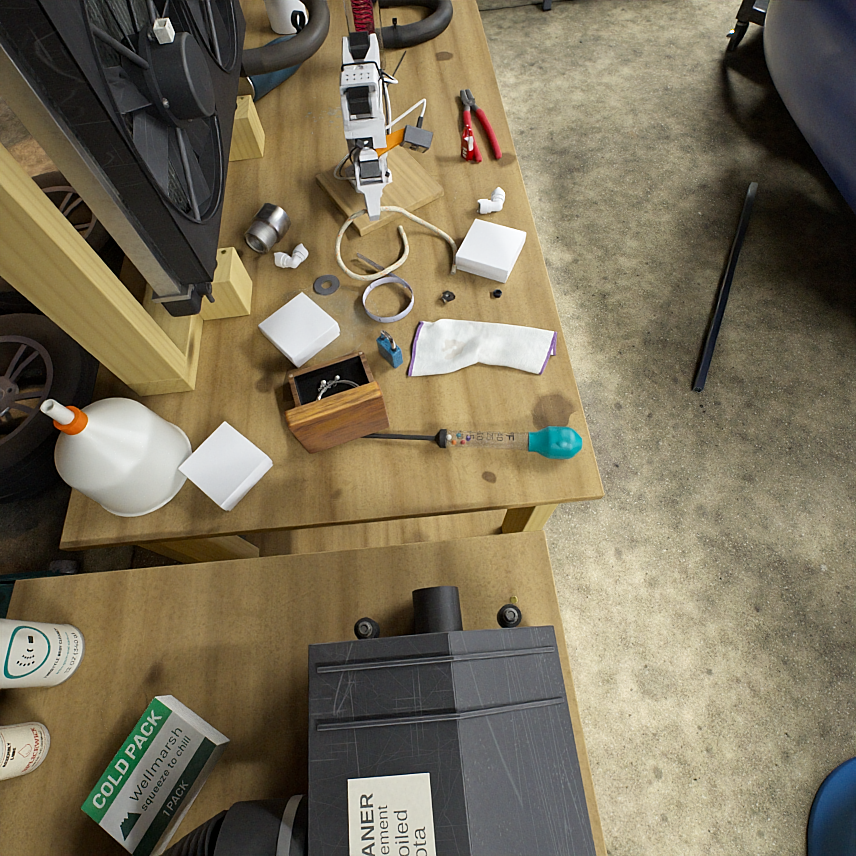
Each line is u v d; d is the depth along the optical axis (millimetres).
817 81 1320
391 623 562
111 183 530
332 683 396
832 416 1537
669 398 1599
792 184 1960
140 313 648
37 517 1568
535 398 738
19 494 1540
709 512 1437
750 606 1325
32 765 510
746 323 1700
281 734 522
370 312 825
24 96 425
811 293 1735
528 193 2031
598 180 2037
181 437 729
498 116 1019
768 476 1470
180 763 487
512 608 484
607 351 1688
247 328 828
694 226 1899
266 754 515
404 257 851
